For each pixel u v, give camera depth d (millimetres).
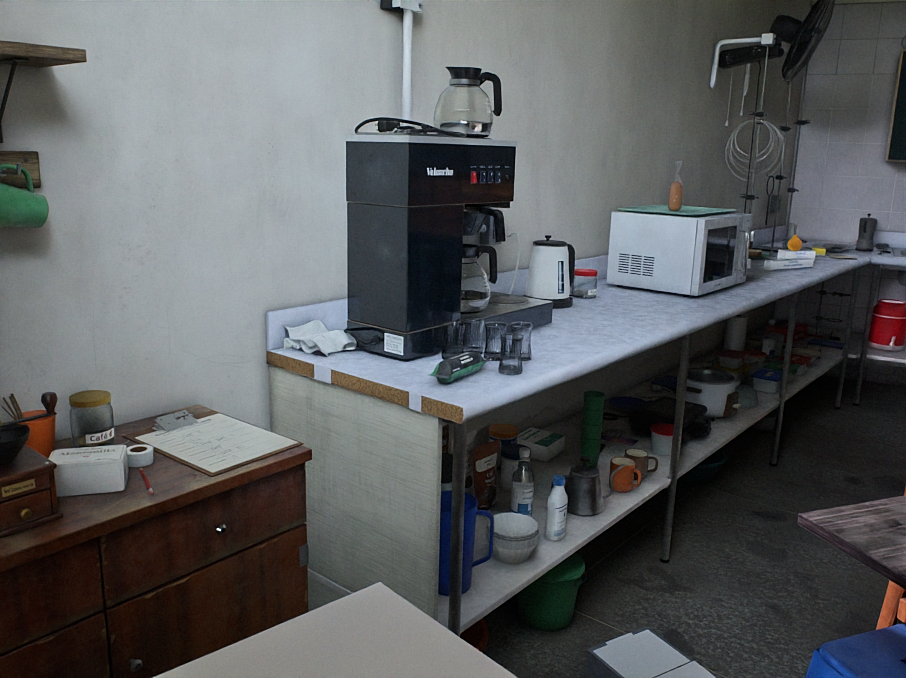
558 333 2283
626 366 3672
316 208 2062
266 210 1939
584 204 3124
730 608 2496
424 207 1876
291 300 2050
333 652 1025
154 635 1417
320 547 2006
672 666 1619
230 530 1513
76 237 1586
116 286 1670
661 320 2506
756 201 4679
